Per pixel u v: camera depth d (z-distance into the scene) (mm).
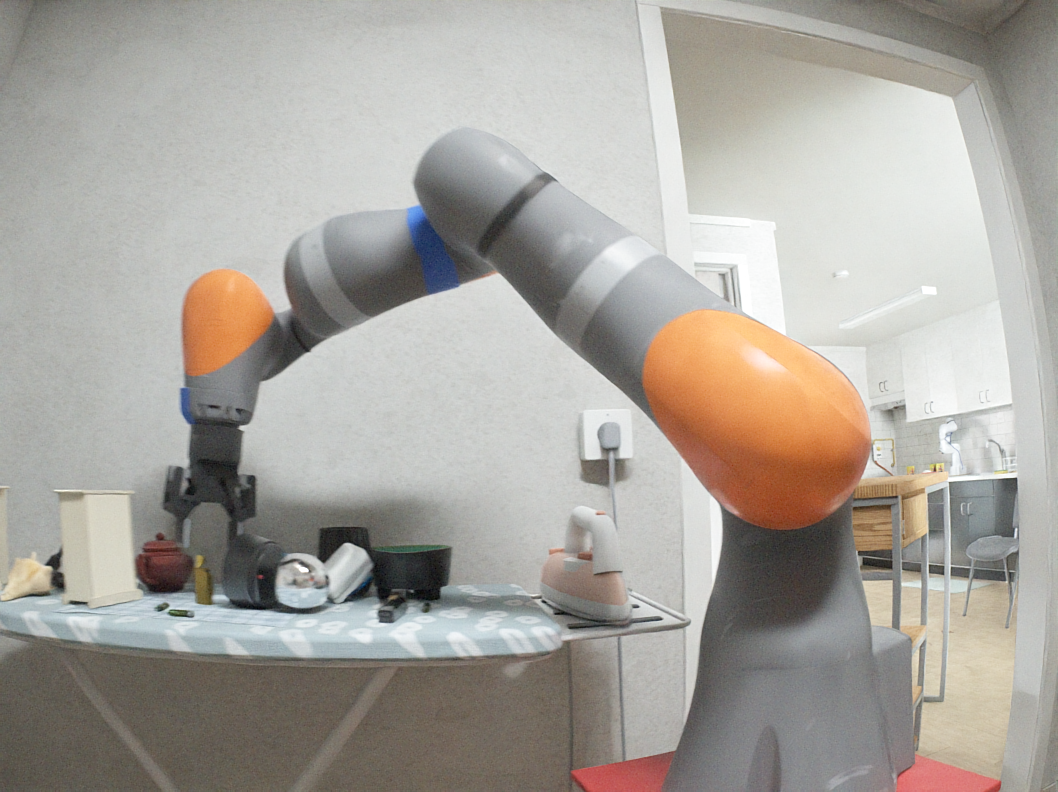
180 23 1217
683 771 568
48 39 1167
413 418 1172
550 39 1326
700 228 3289
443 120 1262
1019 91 1493
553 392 1214
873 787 491
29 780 940
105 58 1181
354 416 1157
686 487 1211
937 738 1967
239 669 1059
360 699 879
